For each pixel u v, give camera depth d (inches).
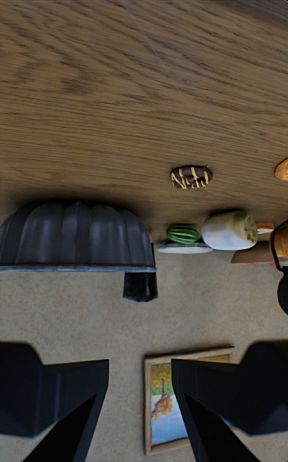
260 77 4.45
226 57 4.03
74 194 11.43
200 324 37.59
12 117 5.61
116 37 3.68
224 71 4.32
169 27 3.52
